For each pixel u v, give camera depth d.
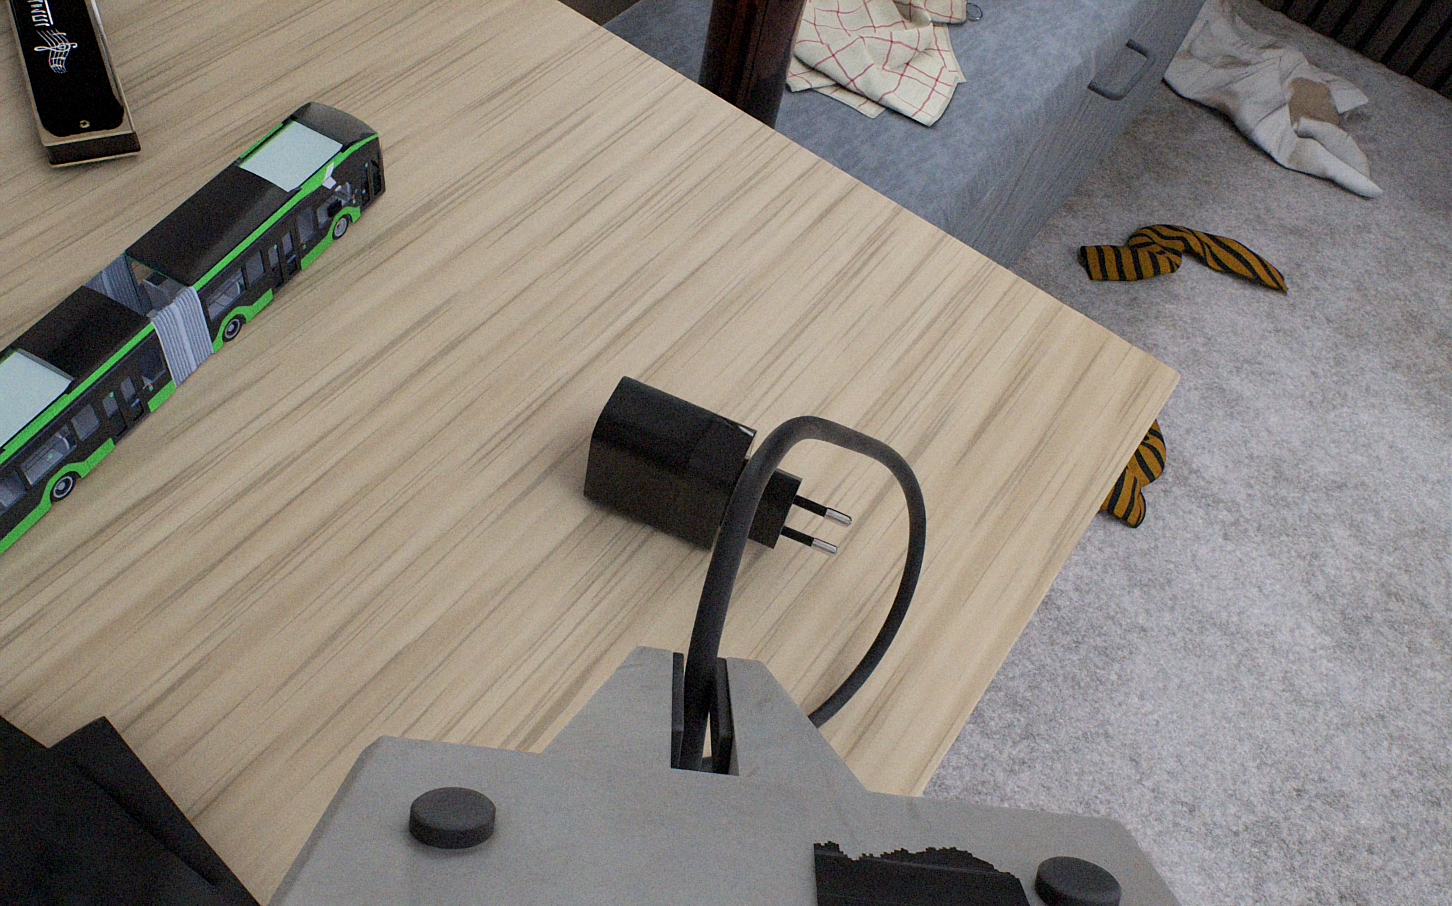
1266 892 1.153
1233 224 1.735
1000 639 0.391
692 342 0.442
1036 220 1.479
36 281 0.410
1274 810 1.205
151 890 0.280
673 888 0.081
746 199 0.492
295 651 0.349
